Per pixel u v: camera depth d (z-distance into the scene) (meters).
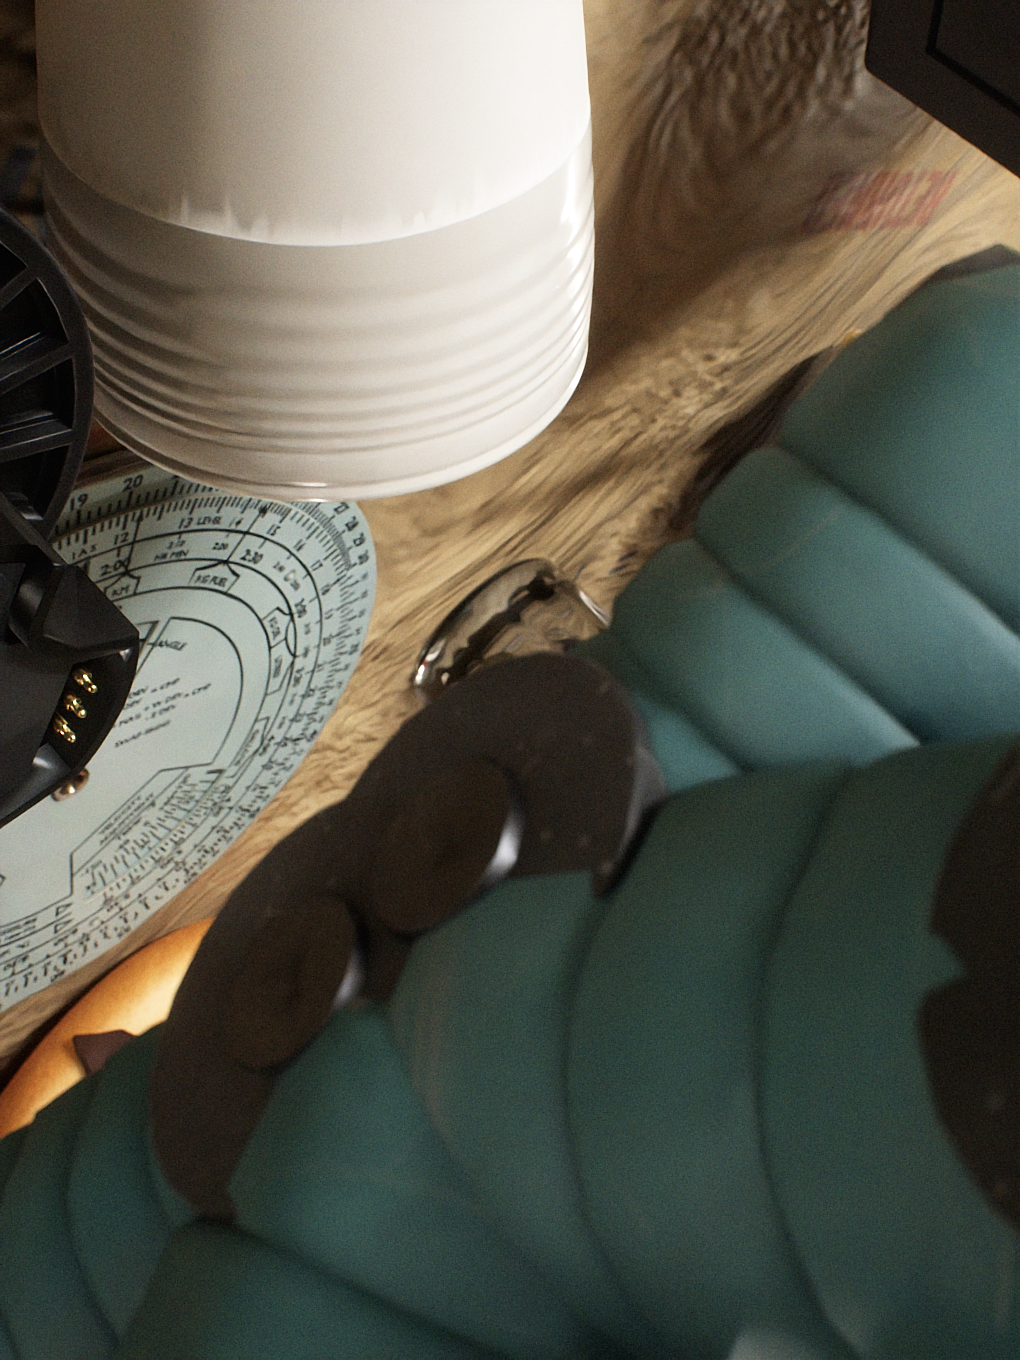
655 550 0.436
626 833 0.052
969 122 0.254
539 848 0.054
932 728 0.053
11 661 0.144
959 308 0.056
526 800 0.056
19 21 0.193
